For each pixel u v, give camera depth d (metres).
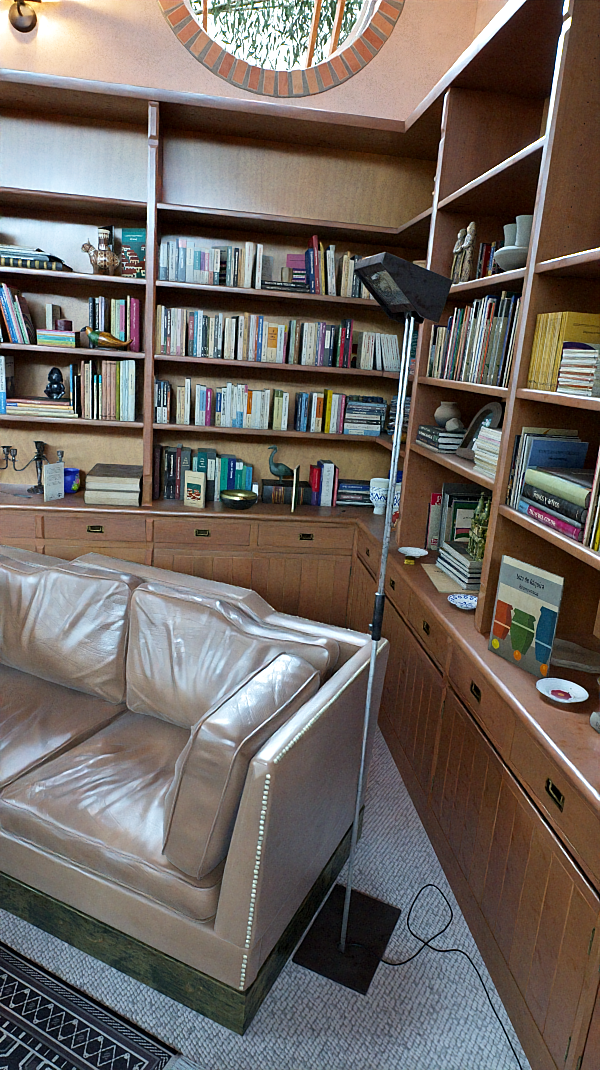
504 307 2.092
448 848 2.156
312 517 3.494
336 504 3.777
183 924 1.621
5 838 1.847
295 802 1.588
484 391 2.164
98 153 3.348
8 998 1.658
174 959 1.664
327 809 1.851
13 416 3.249
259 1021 1.655
